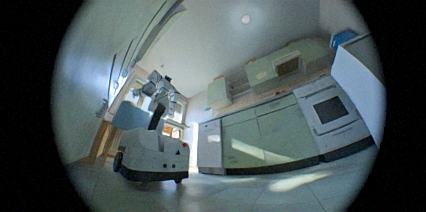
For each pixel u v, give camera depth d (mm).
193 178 874
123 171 380
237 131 1255
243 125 1245
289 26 1501
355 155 353
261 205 257
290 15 1311
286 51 1593
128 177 338
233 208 265
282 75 1684
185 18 1459
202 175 1097
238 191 459
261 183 557
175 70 2515
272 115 1072
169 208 238
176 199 327
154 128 923
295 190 304
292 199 237
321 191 205
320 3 932
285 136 878
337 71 513
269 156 881
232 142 1219
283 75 1680
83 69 104
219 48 2053
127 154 438
